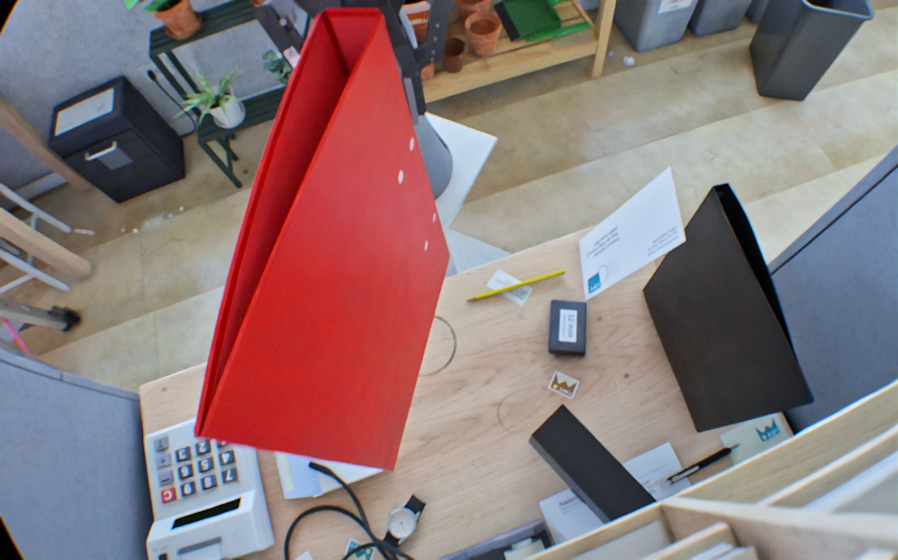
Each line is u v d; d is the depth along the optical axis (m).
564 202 1.846
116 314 1.705
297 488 0.663
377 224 0.319
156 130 1.780
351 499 0.668
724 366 0.565
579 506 0.656
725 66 2.114
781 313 0.446
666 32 2.074
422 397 0.723
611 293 0.782
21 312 1.371
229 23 1.450
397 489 0.672
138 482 0.676
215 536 0.598
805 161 1.902
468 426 0.705
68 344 1.659
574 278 0.794
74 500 0.537
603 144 1.950
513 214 1.831
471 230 1.808
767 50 1.935
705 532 0.220
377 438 0.394
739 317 0.505
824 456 0.332
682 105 2.024
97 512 0.569
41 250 1.532
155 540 0.594
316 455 0.280
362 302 0.316
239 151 1.986
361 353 0.329
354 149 0.267
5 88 1.456
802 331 0.630
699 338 0.612
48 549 0.454
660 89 2.062
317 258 0.245
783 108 2.014
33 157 1.784
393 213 0.346
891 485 0.202
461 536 0.647
